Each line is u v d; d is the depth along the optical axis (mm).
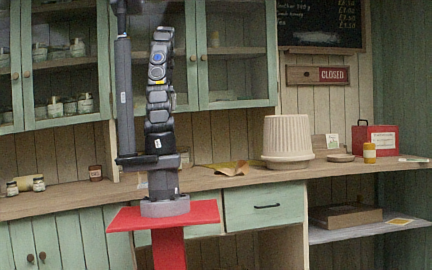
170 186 1575
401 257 3037
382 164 2350
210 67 2465
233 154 2650
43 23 2019
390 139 2642
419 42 2516
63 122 1947
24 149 2166
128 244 1967
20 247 1771
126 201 1942
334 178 2953
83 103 2037
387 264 3180
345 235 2454
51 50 2091
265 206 2147
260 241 2814
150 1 1977
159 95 1512
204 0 2057
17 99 1828
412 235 2906
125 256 1973
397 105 2801
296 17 2574
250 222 2175
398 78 2741
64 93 2181
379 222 2687
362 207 2727
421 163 2448
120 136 1483
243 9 2349
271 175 2122
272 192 2183
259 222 2194
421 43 2505
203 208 1669
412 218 2759
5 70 1787
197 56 2122
